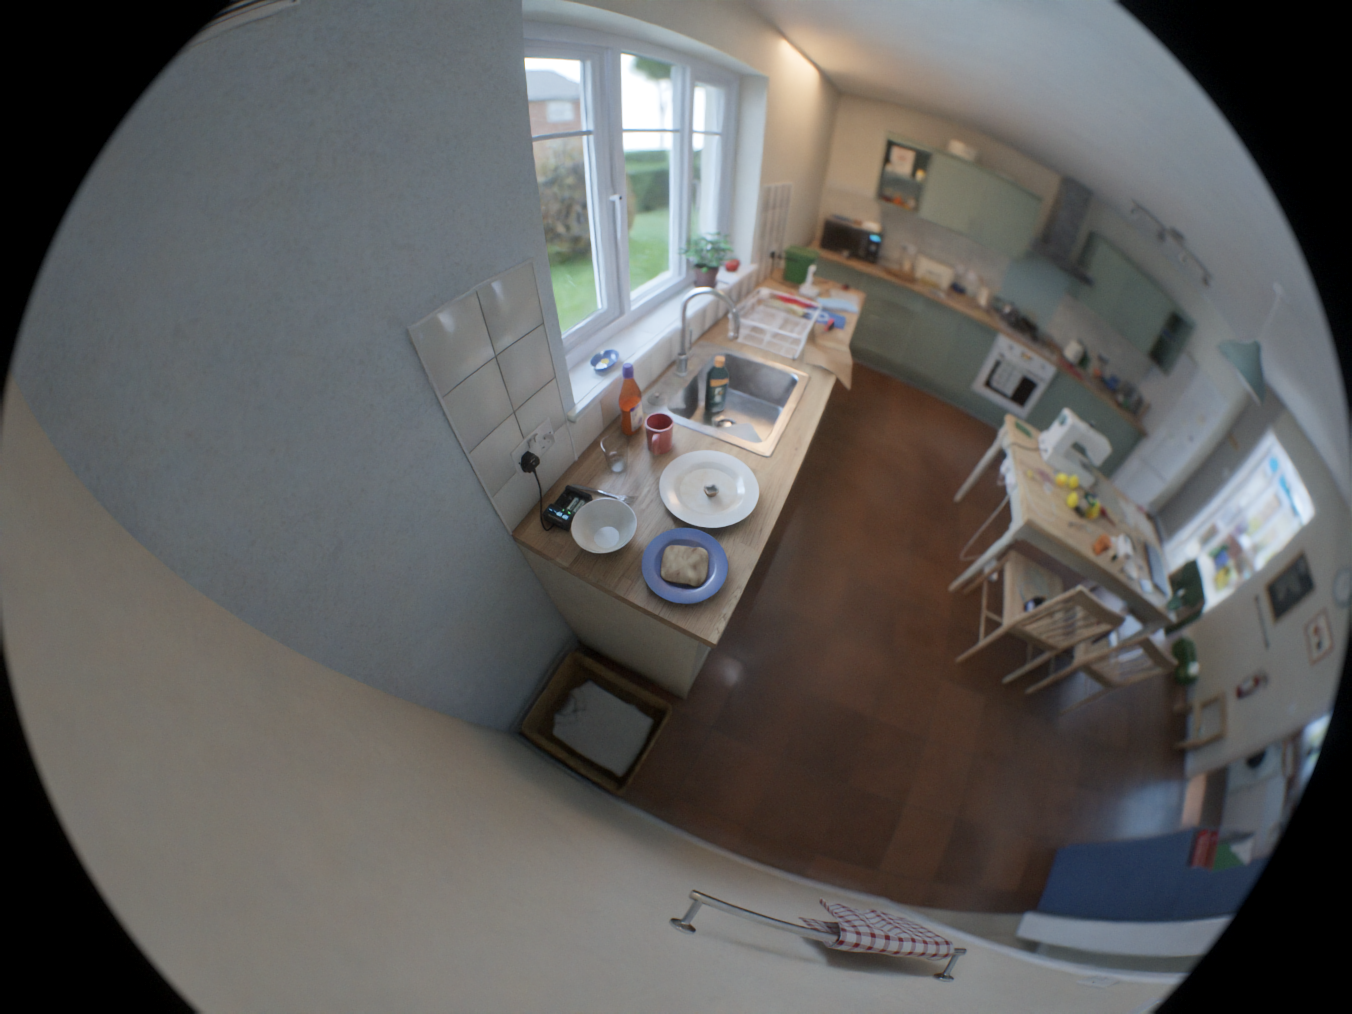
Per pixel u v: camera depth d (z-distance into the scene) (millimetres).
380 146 256
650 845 870
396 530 632
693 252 1302
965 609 1795
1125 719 1206
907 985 249
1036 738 1315
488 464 804
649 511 1029
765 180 1391
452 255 484
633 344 1202
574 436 1072
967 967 281
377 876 178
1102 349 1850
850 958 379
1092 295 1493
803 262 1872
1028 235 1562
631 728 1458
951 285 2484
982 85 546
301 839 143
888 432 2597
